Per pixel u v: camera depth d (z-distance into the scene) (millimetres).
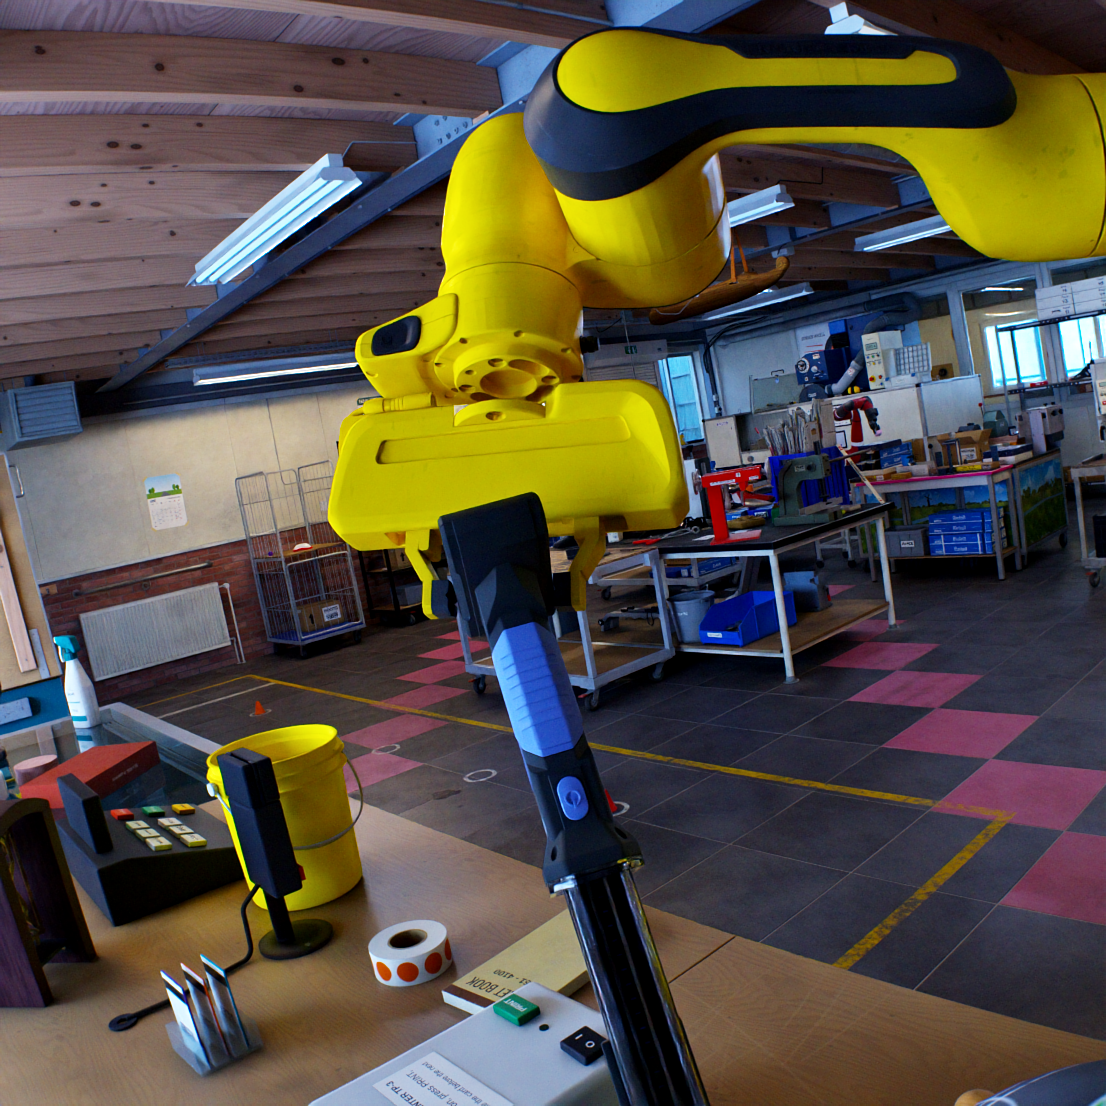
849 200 5936
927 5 3122
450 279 550
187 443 8709
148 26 2522
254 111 3360
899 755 3717
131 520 8360
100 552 8173
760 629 5373
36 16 2288
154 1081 800
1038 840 2758
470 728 5306
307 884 1143
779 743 4151
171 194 3789
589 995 859
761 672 5353
